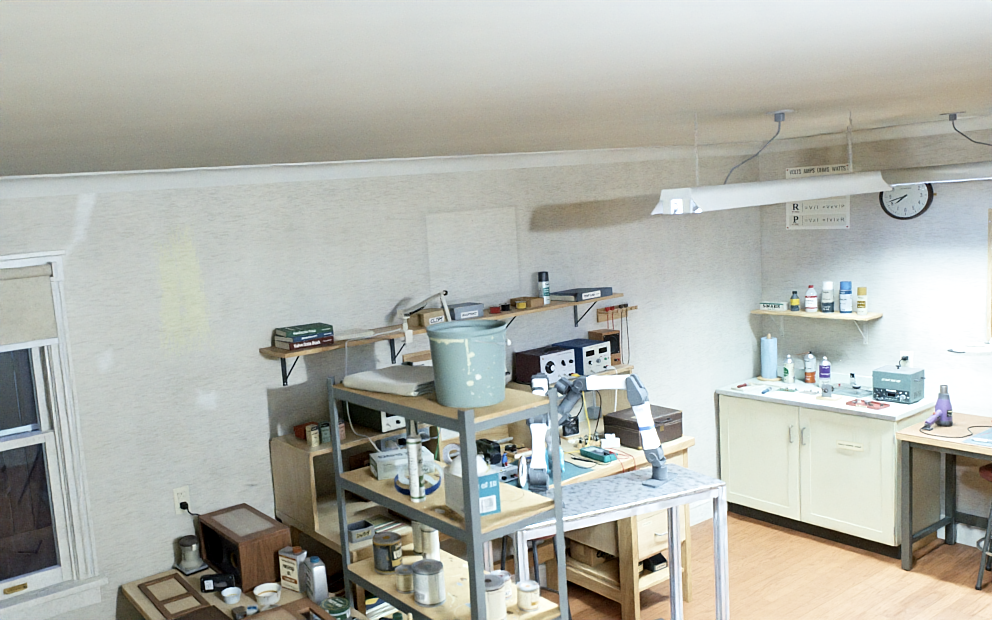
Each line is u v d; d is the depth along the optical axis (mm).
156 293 3448
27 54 1058
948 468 4800
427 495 2812
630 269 4985
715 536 3574
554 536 4071
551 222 4616
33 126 1745
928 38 1565
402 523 3467
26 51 1041
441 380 2605
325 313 3884
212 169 3476
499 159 4354
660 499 3429
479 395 2558
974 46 1729
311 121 2088
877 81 2270
